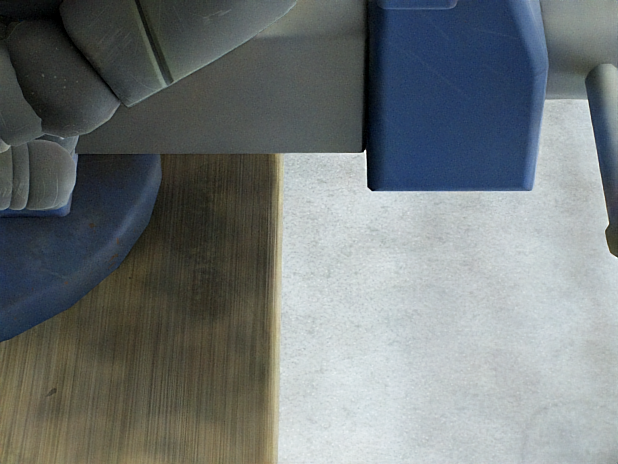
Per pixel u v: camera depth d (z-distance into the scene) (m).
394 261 1.819
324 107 0.530
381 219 1.864
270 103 0.529
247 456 0.503
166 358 0.530
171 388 0.521
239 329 0.538
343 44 0.513
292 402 1.684
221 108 0.531
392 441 1.649
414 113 0.512
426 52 0.496
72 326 0.539
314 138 0.539
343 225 1.858
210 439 0.507
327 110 0.531
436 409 1.677
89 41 0.292
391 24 0.489
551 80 0.536
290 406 1.680
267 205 0.578
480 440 1.649
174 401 0.518
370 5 0.503
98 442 0.507
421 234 1.848
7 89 0.295
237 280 0.553
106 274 0.554
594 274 1.805
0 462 0.502
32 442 0.507
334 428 1.661
